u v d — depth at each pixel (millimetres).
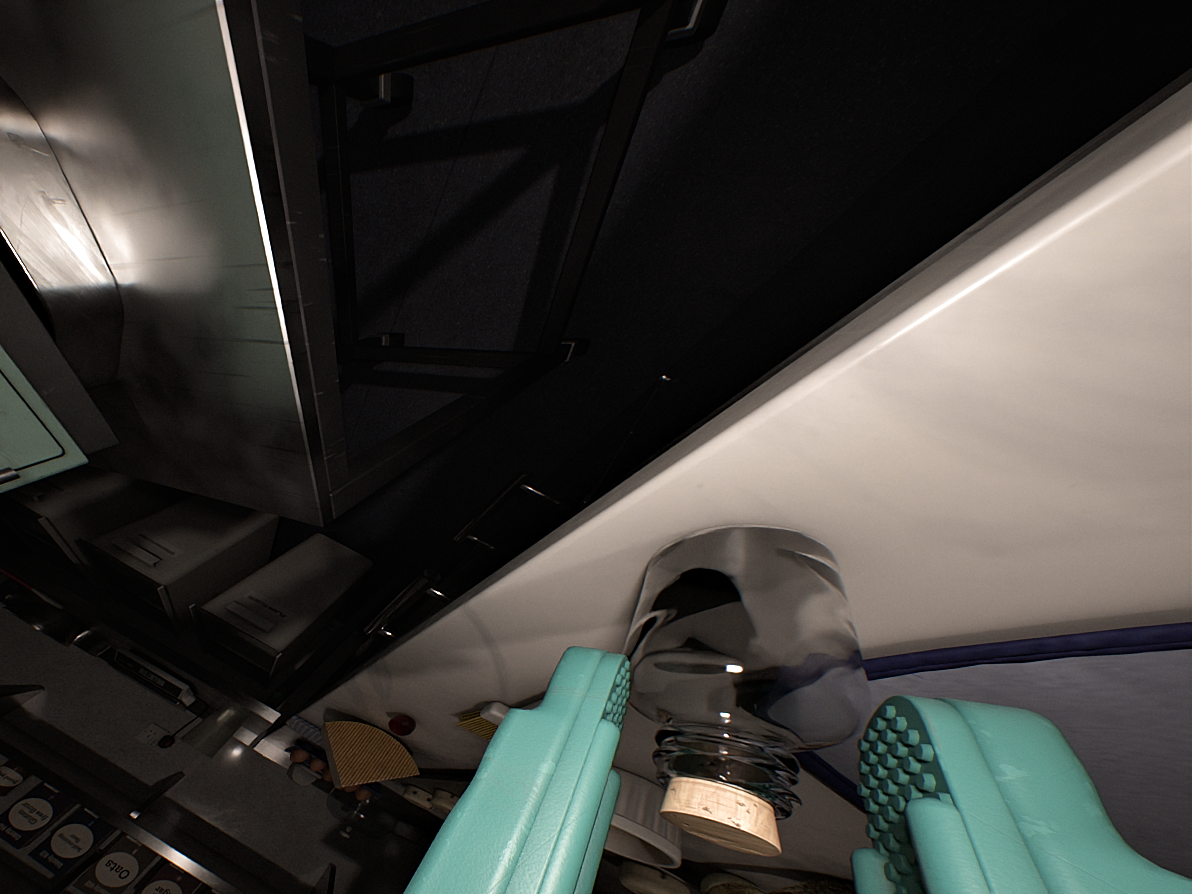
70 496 1284
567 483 489
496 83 556
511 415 908
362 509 1420
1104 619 90
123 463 378
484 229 682
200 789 1454
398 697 372
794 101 466
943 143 304
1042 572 88
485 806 57
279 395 221
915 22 404
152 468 358
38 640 1612
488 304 763
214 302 194
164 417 289
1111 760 109
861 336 78
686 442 115
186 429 288
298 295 188
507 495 608
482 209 663
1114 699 96
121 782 1406
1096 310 62
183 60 129
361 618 1323
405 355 734
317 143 697
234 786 1488
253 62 129
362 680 383
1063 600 91
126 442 344
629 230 605
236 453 282
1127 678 92
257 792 1495
